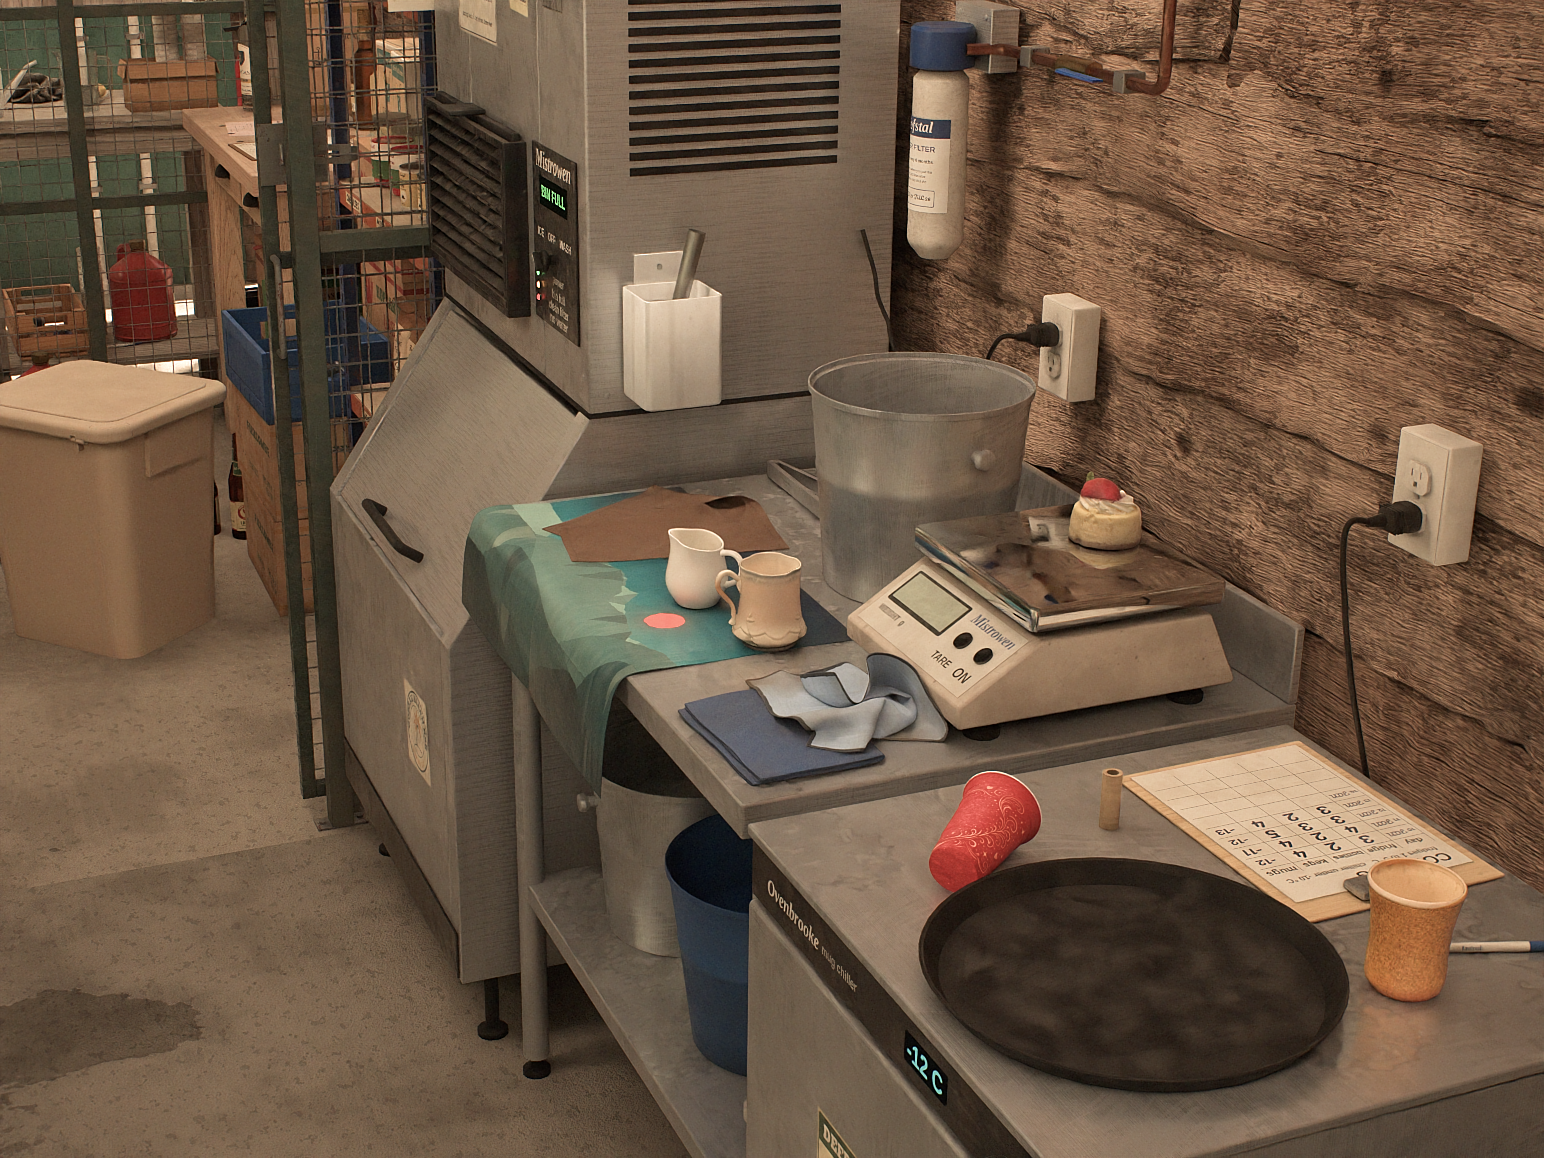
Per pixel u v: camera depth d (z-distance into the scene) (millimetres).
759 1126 2184
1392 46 2159
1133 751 2312
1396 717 2304
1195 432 2572
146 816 3970
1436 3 2101
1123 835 2091
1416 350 2188
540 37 2972
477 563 2881
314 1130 3092
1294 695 2374
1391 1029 1784
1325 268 2293
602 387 2979
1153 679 2328
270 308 3658
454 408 3389
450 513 3227
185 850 3852
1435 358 2163
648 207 2917
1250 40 2372
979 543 2413
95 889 3720
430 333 3597
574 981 3467
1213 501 2550
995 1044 1730
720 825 2783
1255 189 2396
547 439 3074
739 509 2937
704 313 2891
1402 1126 1709
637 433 3022
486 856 3154
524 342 3231
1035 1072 1720
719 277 2992
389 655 3384
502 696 3078
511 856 3170
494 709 3079
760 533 2857
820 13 2919
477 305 3445
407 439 3486
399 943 3568
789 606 2477
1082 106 2703
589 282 2921
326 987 3442
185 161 6346
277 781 4107
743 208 2971
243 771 4145
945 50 2779
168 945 3554
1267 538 2461
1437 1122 1724
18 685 4499
